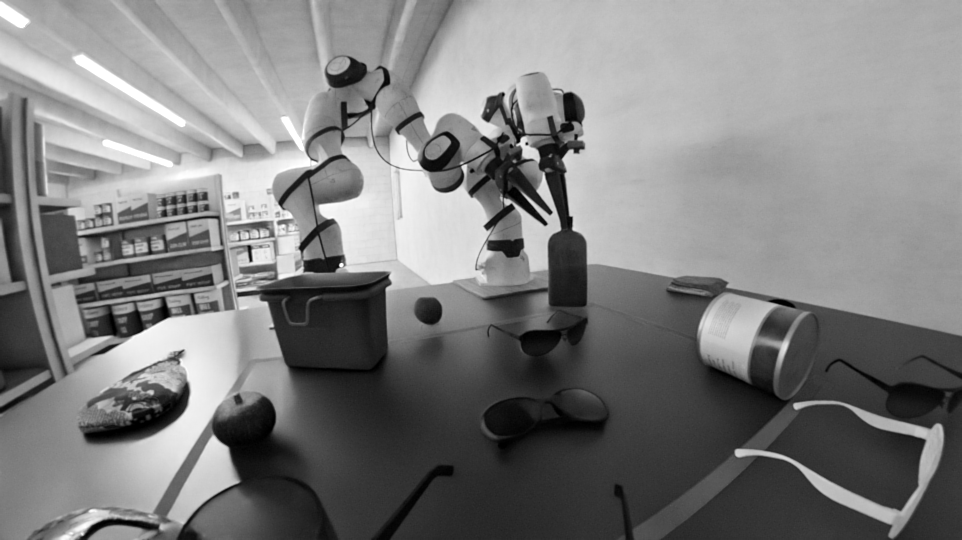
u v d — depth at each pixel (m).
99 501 0.171
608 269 1.233
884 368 0.299
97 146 3.901
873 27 0.398
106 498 0.177
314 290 0.437
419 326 0.687
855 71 0.468
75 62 1.948
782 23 0.586
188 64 2.565
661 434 0.289
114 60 2.076
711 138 0.887
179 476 0.226
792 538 0.145
